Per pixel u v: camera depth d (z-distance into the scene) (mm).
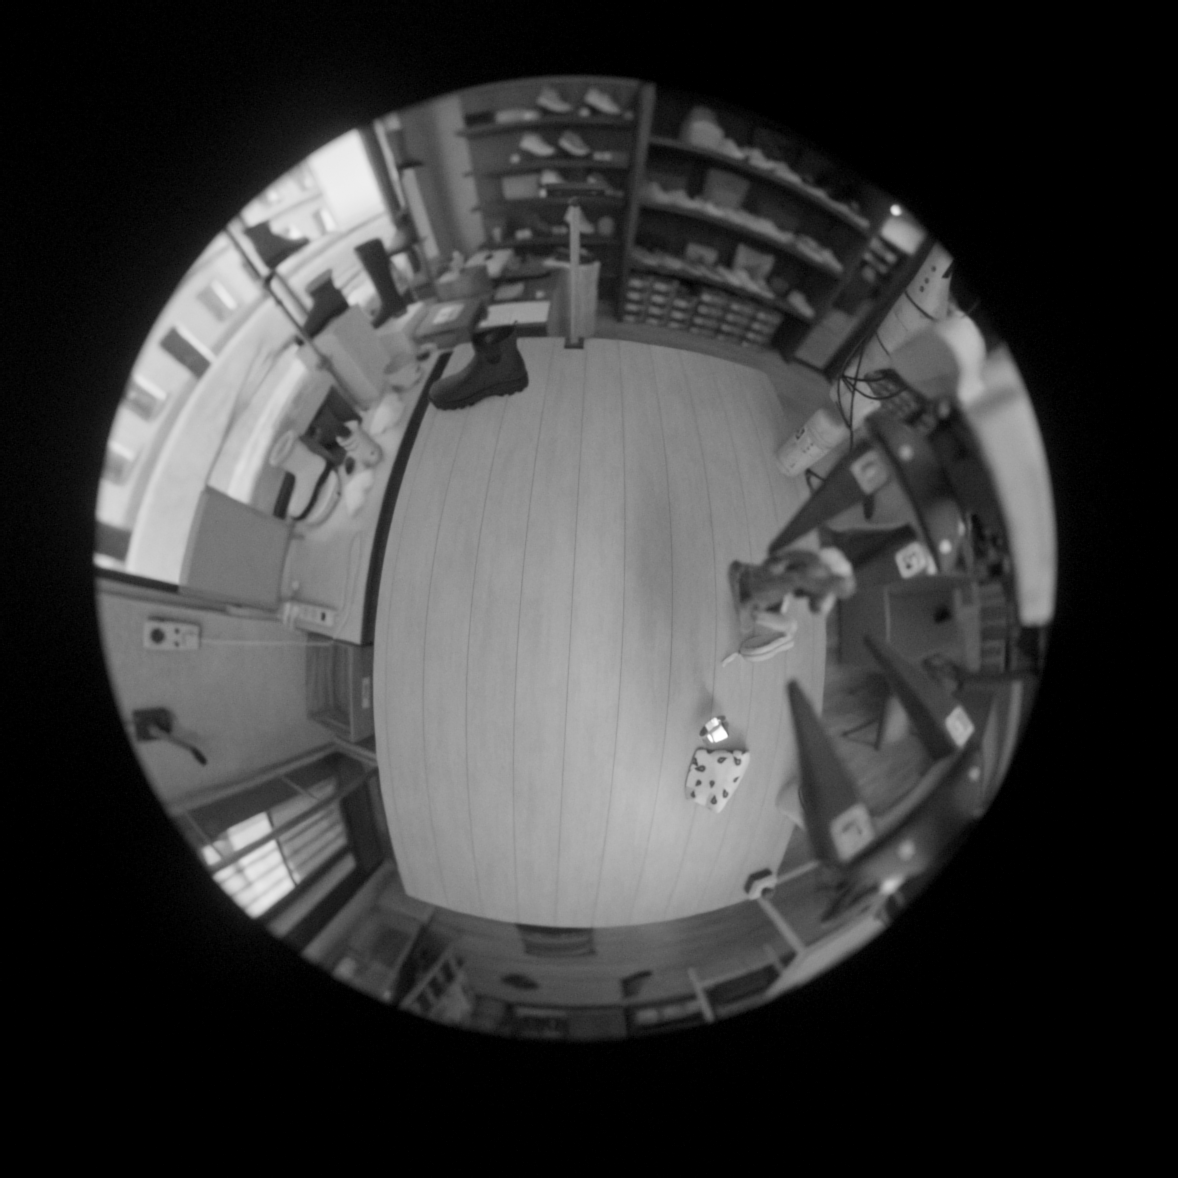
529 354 682
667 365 679
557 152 543
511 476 586
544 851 400
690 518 568
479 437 611
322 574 753
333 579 750
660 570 543
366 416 908
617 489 581
